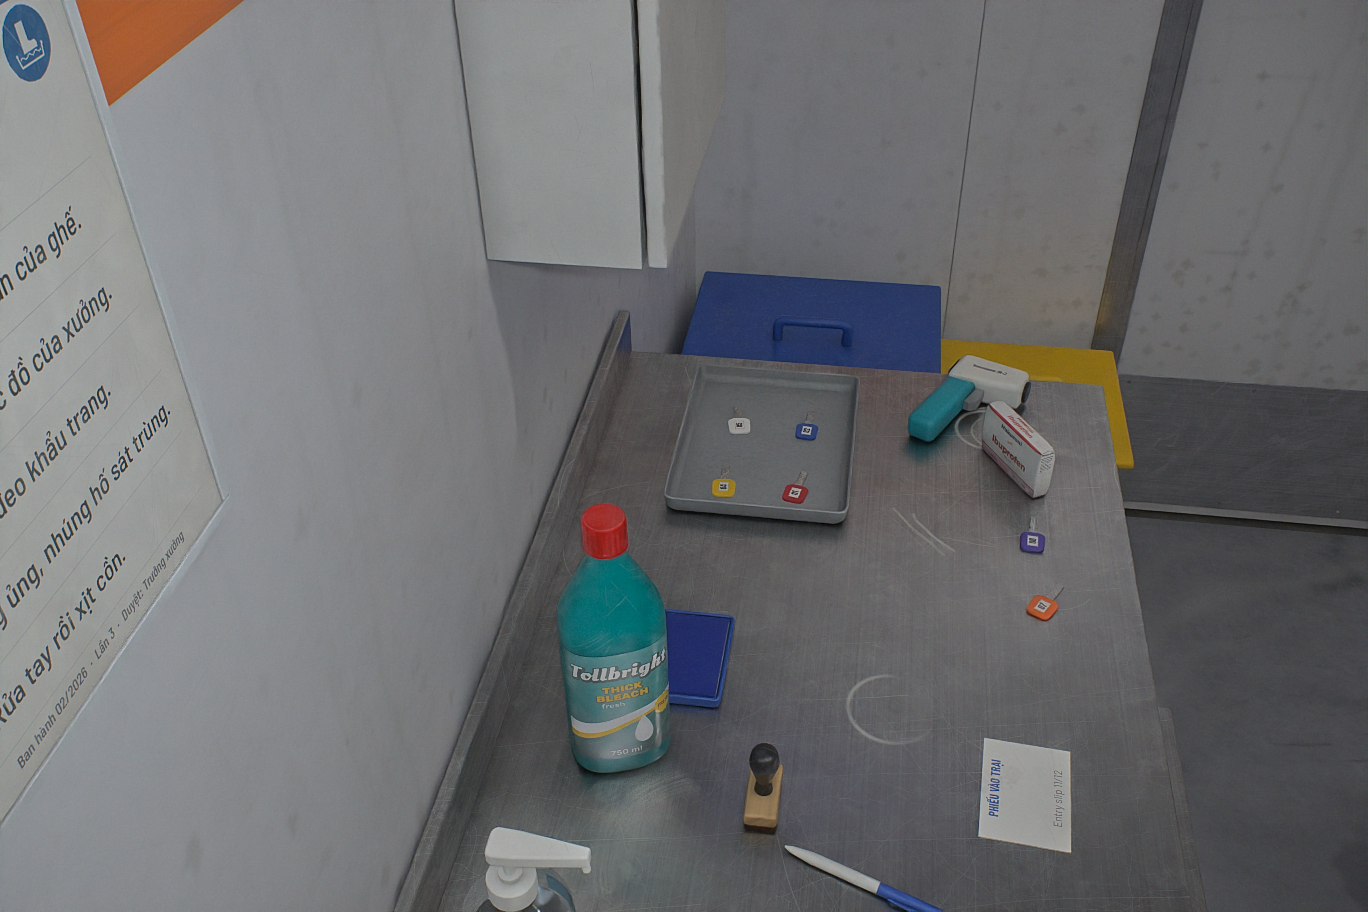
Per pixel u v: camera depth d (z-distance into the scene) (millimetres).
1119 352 2255
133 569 560
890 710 1155
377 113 800
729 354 1987
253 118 644
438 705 1023
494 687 1111
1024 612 1249
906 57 1993
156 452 570
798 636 1229
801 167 2135
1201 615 2325
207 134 602
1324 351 2269
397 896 963
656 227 1004
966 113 2034
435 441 962
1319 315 2227
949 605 1259
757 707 1160
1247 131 2048
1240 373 2322
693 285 2277
